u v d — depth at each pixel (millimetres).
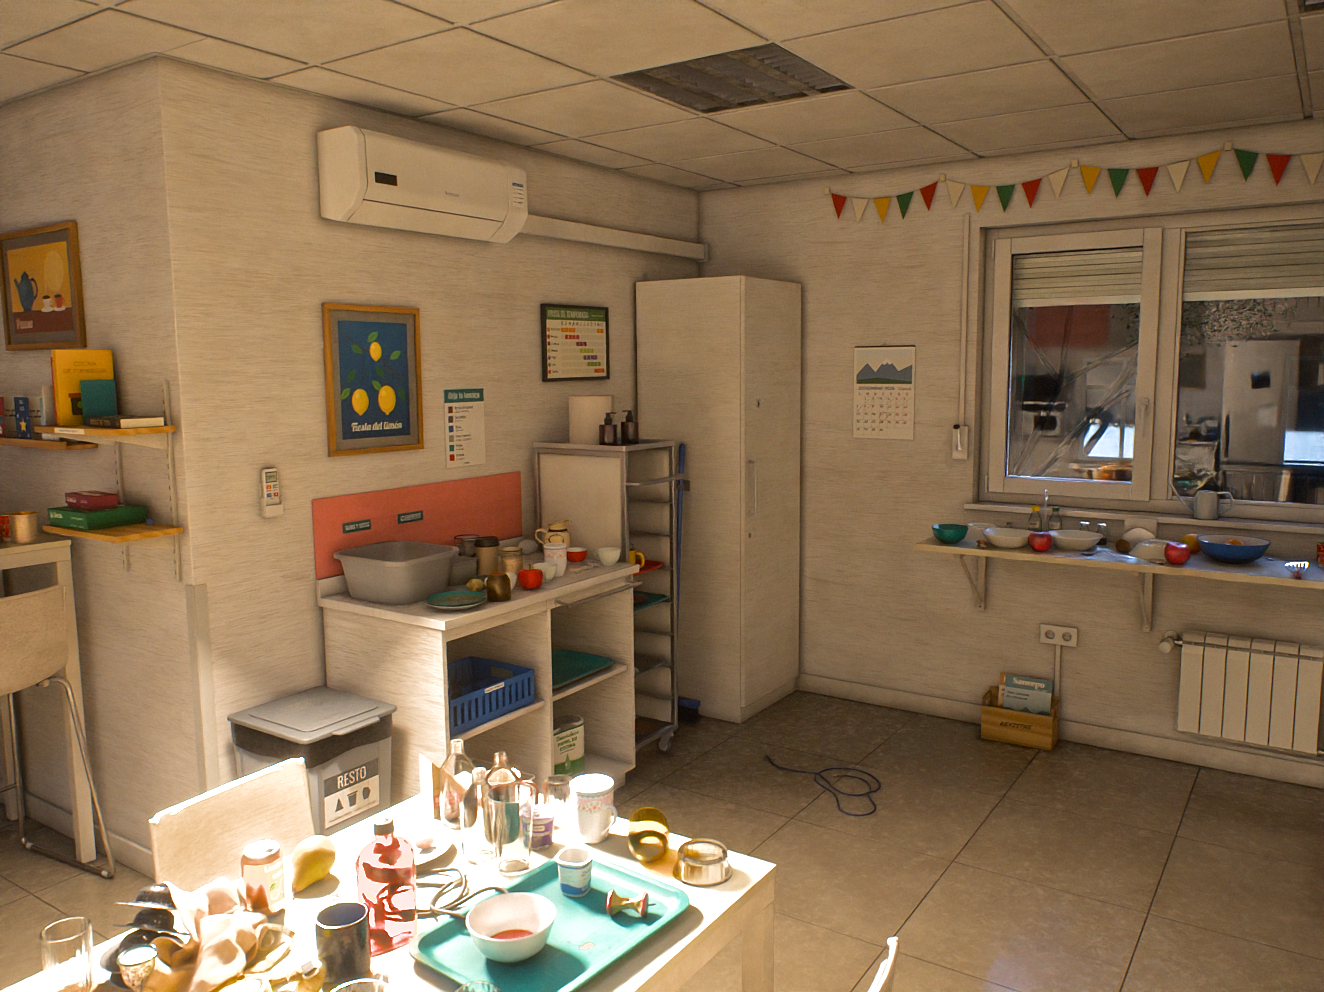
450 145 3754
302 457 3300
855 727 4628
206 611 3046
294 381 3257
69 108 3112
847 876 3287
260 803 2157
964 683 4684
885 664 4894
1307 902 3099
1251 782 3983
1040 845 3483
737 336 4479
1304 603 3893
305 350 3285
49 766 3666
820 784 3995
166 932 1664
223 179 3011
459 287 3835
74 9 2462
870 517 4856
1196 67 3041
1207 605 4082
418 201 3403
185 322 2939
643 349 4767
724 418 4561
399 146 3308
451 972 1511
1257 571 3645
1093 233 4245
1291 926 2969
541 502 4171
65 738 3573
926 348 4615
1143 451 4227
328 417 3360
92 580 3344
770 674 4870
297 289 3246
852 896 3163
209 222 2982
